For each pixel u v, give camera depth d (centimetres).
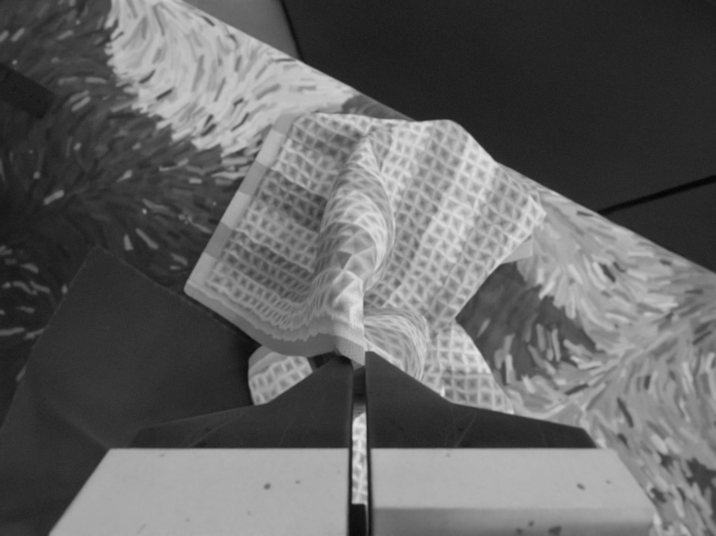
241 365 29.2
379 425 8.1
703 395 28.6
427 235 27.4
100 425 28.3
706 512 28.3
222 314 29.5
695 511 28.4
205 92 30.9
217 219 30.6
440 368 28.7
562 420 29.0
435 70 81.9
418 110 103.1
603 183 90.3
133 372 29.8
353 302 13.3
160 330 30.2
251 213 30.2
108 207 31.1
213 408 26.8
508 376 29.3
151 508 6.1
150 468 6.8
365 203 18.8
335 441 7.7
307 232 29.7
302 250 29.4
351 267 14.8
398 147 26.3
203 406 27.0
